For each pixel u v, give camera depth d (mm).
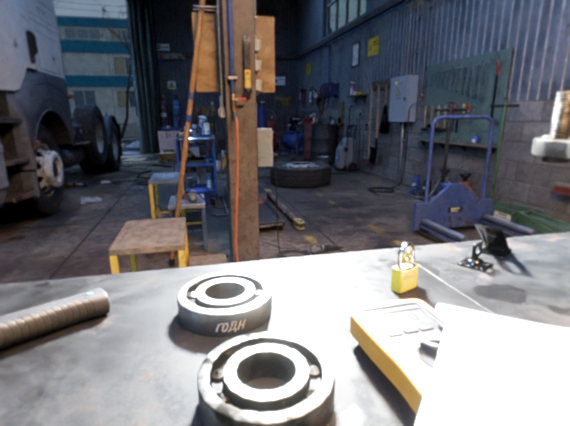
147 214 4253
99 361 355
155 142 10671
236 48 2372
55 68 4430
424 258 602
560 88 3338
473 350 294
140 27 9798
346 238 3370
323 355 317
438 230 3155
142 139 10511
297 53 11265
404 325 348
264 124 11121
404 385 288
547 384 318
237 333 395
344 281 521
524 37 3661
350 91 7443
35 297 482
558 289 492
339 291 492
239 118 2482
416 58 5424
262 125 11100
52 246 3222
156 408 297
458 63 4517
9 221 4009
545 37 3447
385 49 6255
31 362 354
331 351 367
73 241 3347
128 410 295
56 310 398
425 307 376
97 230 3667
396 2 5718
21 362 354
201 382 286
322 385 282
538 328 401
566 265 570
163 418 287
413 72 5415
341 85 8141
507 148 3945
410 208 4432
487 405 245
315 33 9586
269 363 328
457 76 4548
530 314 432
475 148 4393
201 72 2585
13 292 496
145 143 10564
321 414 268
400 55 5812
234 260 2718
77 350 372
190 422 283
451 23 4652
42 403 303
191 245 3035
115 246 1715
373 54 6647
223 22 2320
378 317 362
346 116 7987
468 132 4427
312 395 281
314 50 9720
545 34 3445
